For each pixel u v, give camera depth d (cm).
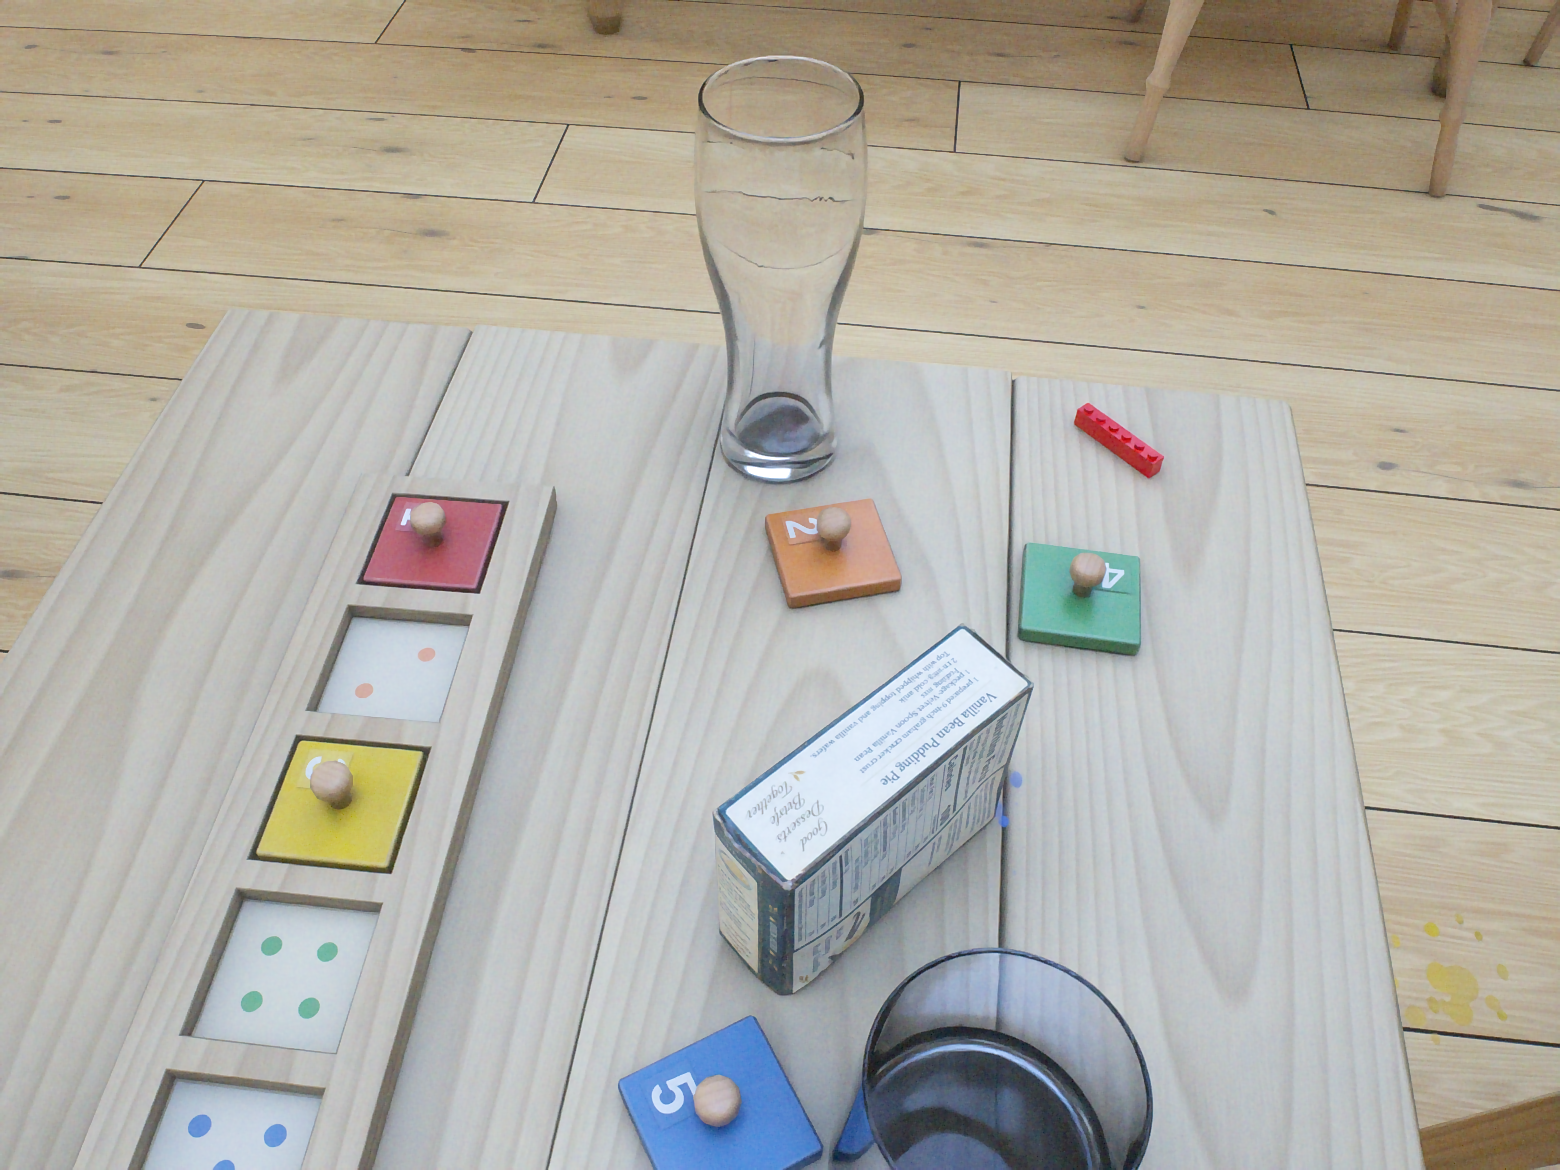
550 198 161.9
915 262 153.2
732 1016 43.2
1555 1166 86.8
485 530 55.6
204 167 167.0
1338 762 49.7
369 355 65.3
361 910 45.1
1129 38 189.5
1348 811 48.3
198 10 195.9
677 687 52.0
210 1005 42.8
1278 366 141.3
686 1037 42.7
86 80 182.3
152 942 44.8
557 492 59.0
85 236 157.2
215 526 57.7
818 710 51.3
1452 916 99.0
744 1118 40.2
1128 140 171.1
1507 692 112.8
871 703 40.6
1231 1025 43.0
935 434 61.6
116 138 171.9
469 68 183.4
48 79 182.6
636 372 64.4
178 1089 41.0
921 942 44.9
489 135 171.6
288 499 58.8
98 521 57.9
